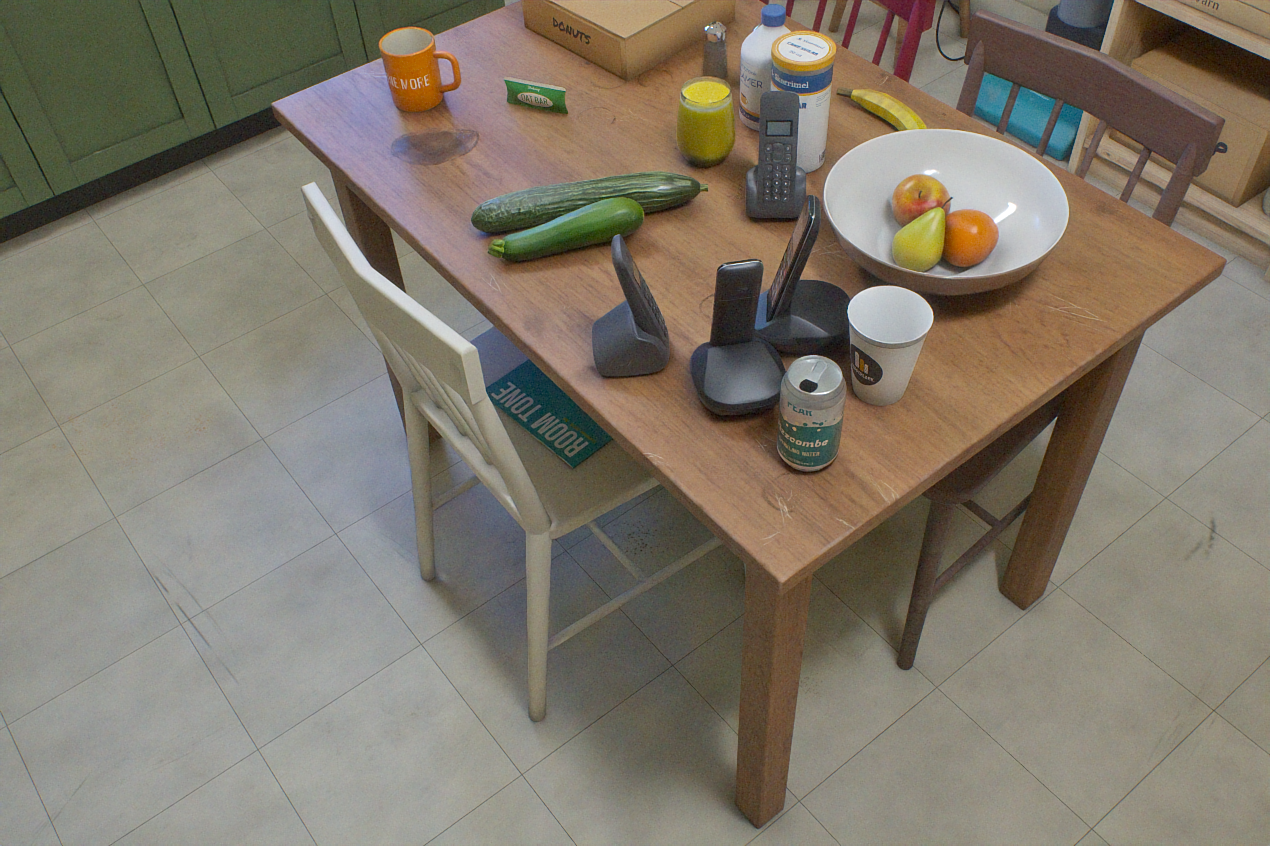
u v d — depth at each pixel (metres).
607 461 1.655
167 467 2.286
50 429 2.366
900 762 1.820
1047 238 1.391
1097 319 1.384
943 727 1.856
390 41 1.707
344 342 2.502
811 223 1.242
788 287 1.311
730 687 1.918
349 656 1.986
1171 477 2.171
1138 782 1.783
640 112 1.709
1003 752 1.824
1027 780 1.792
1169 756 1.809
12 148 2.596
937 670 1.924
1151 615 1.977
